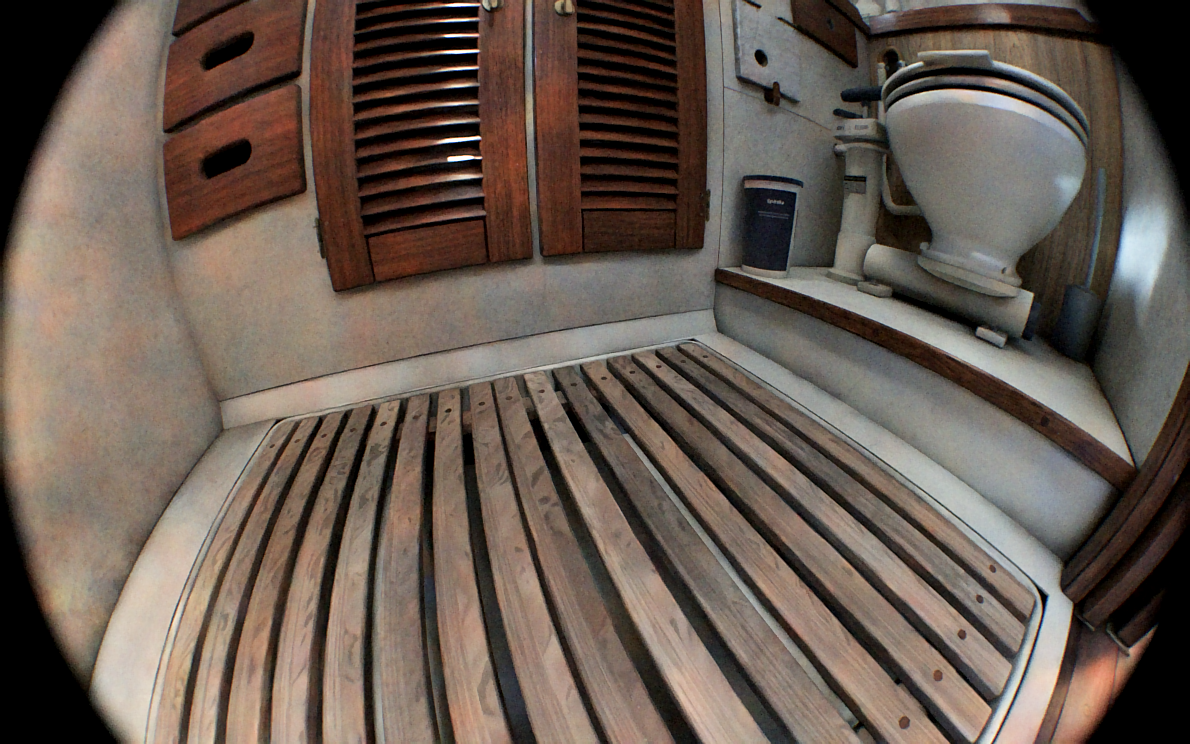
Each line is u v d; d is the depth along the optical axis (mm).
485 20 264
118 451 114
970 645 93
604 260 493
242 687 77
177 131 144
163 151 137
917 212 525
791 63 419
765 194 452
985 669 72
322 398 392
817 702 108
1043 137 98
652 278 537
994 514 175
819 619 155
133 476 129
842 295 426
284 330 342
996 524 165
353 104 257
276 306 325
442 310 432
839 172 595
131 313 148
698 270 565
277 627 133
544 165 385
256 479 251
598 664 149
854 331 343
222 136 185
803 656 203
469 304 444
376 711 154
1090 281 169
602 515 254
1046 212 147
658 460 312
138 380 159
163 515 160
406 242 361
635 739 108
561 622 175
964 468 224
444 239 379
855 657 125
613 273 508
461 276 423
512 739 108
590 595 192
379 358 421
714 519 244
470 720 113
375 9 206
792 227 471
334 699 101
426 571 297
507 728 112
